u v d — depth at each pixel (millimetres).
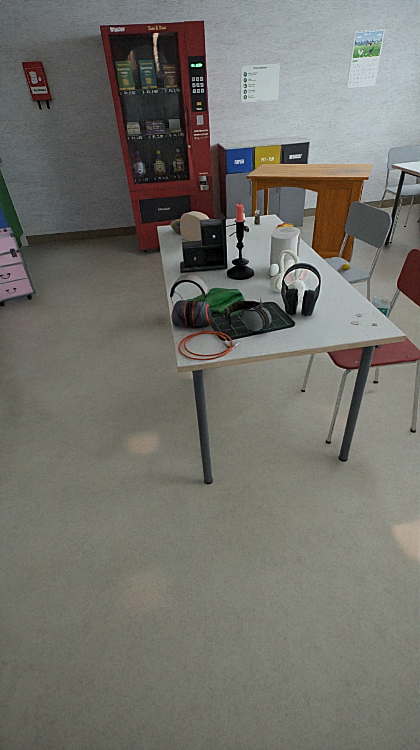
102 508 1689
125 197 4545
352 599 1350
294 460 1844
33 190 4356
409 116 4541
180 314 1390
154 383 2378
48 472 1865
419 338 2624
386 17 3975
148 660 1240
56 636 1309
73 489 1777
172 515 1642
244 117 4267
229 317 1370
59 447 1991
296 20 3867
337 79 4207
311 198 4905
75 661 1250
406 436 1930
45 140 4103
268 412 2118
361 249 3995
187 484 1765
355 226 2457
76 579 1453
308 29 3922
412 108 4497
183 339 1367
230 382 2347
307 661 1217
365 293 3199
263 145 4102
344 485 1719
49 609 1377
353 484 1720
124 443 1989
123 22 3671
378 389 2225
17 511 1702
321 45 4014
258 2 3744
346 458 1815
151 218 4007
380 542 1505
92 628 1321
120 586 1423
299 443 1927
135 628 1313
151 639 1285
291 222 4641
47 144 4126
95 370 2521
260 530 1568
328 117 4403
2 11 3513
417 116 4555
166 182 3817
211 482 1758
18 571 1491
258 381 2341
